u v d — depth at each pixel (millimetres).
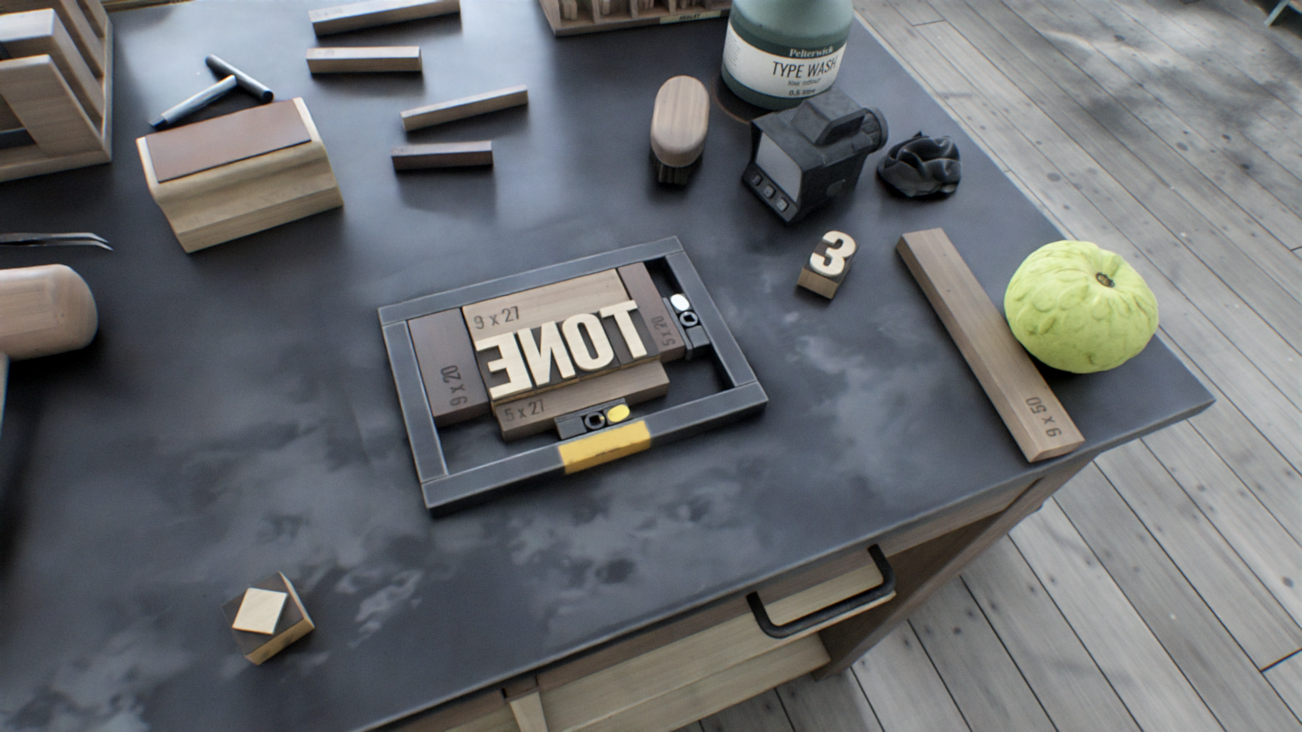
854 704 1270
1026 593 1404
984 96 2326
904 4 2611
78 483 465
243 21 760
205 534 452
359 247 594
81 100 618
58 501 457
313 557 449
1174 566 1455
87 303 517
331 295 564
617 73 750
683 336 545
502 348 518
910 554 883
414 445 479
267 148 559
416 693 409
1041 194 2072
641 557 463
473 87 721
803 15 666
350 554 451
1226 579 1447
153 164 541
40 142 595
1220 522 1518
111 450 479
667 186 658
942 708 1276
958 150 688
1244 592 1434
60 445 478
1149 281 1906
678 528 476
